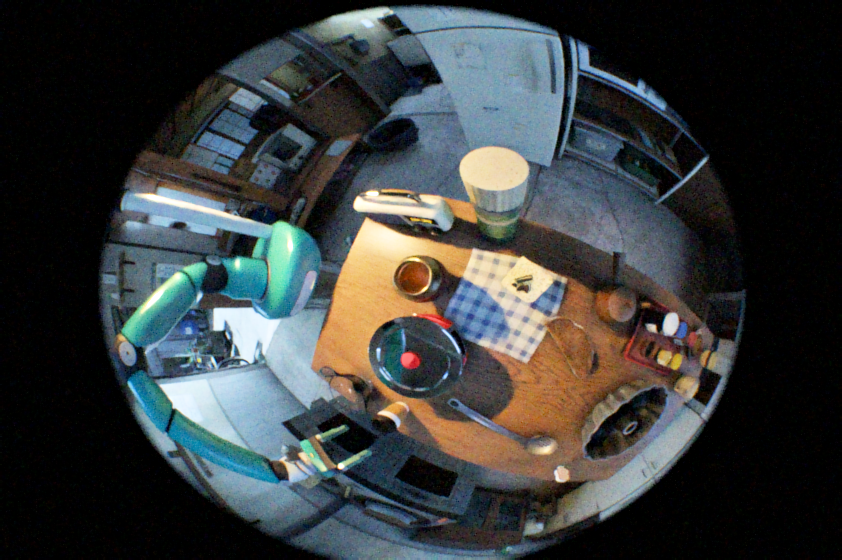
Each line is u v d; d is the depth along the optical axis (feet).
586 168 2.729
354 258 1.745
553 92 0.965
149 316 0.316
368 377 1.629
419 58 2.722
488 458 1.168
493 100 1.758
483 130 2.710
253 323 6.675
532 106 1.548
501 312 1.281
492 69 1.019
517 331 1.232
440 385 1.062
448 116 3.980
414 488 2.052
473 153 0.626
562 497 1.581
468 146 3.747
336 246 4.868
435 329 1.094
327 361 1.819
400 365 1.179
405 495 1.809
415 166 4.206
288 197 4.625
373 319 1.633
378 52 2.110
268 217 4.501
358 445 2.898
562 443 0.951
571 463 0.836
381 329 1.217
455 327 1.301
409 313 1.521
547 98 1.215
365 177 4.745
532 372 1.166
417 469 2.622
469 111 2.255
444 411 1.364
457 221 1.428
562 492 1.840
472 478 2.526
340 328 1.762
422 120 4.278
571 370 1.058
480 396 1.280
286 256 1.486
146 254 1.140
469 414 1.260
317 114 3.267
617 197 2.484
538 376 1.146
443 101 4.081
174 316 0.555
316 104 2.942
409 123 3.975
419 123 4.303
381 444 3.190
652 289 0.823
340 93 3.123
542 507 1.648
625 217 2.444
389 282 1.598
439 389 1.063
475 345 1.330
